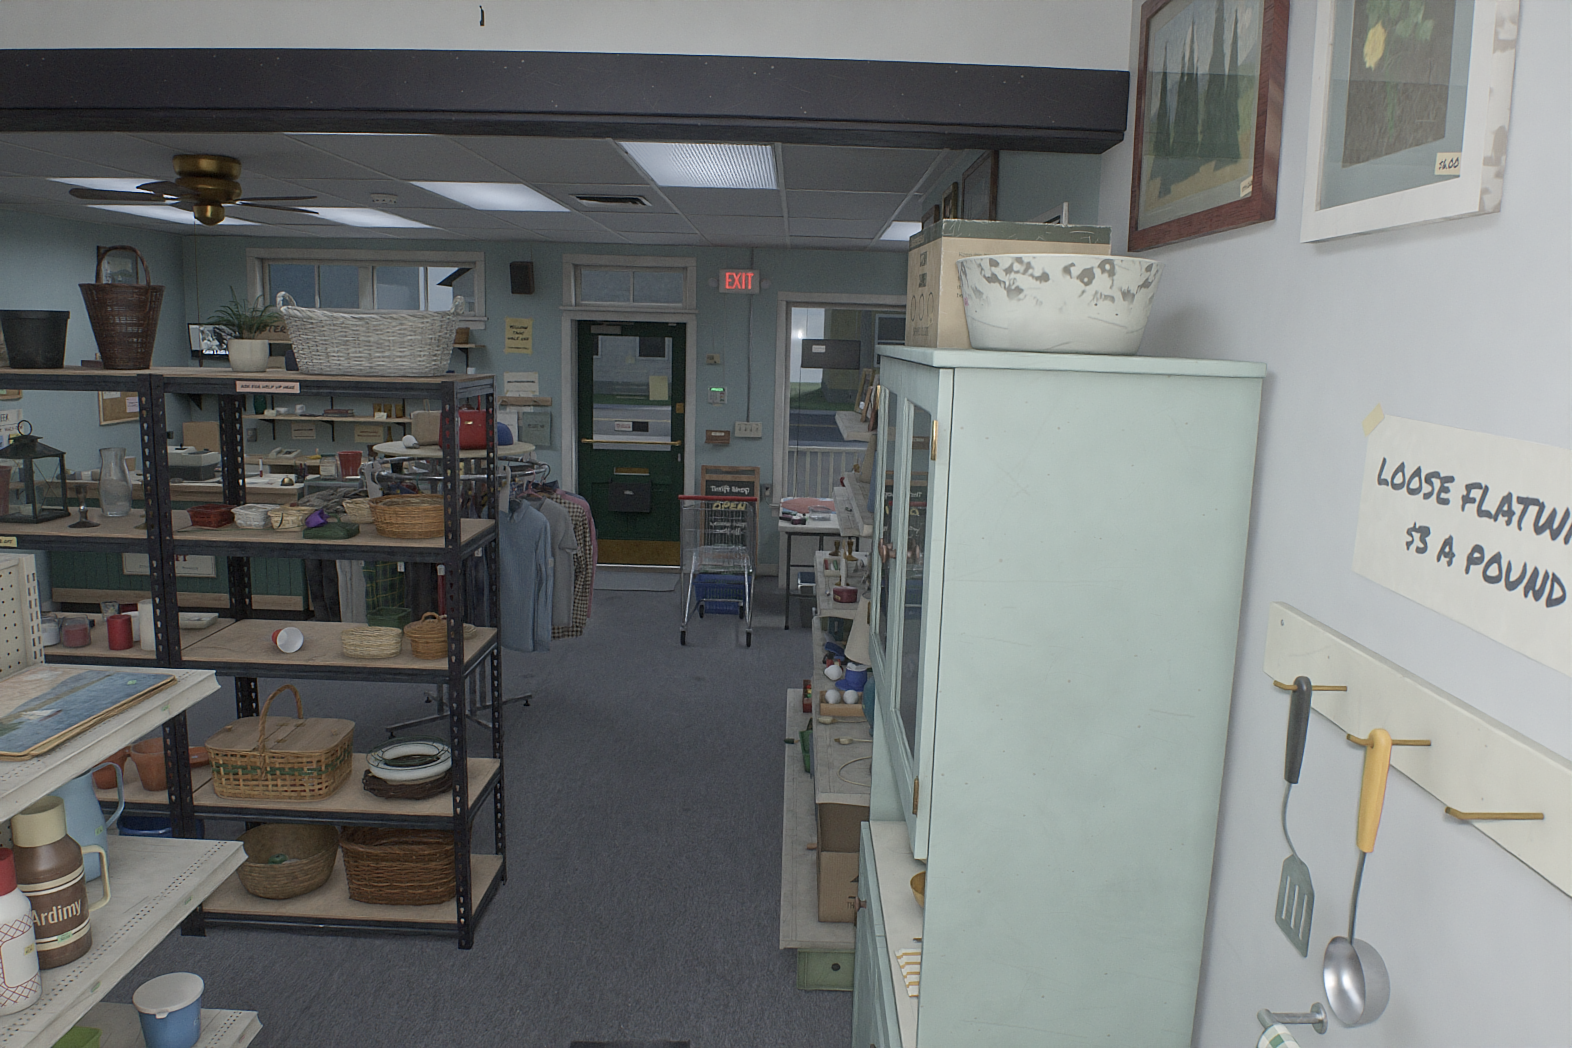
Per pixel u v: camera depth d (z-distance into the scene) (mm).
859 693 3967
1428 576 993
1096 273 1419
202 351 8619
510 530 5057
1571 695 799
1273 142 1328
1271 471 1344
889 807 2453
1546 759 799
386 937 3476
